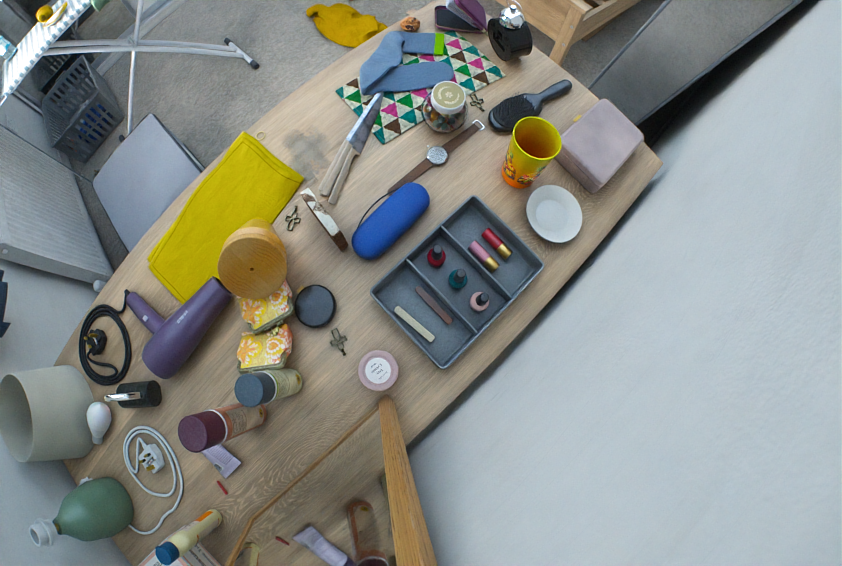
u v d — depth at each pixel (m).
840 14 0.170
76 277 1.027
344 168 0.630
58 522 0.364
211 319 0.571
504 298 0.606
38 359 0.676
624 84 0.913
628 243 0.515
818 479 0.056
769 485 0.073
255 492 0.561
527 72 0.685
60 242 0.964
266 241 0.499
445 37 0.694
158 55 1.584
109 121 1.435
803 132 0.184
